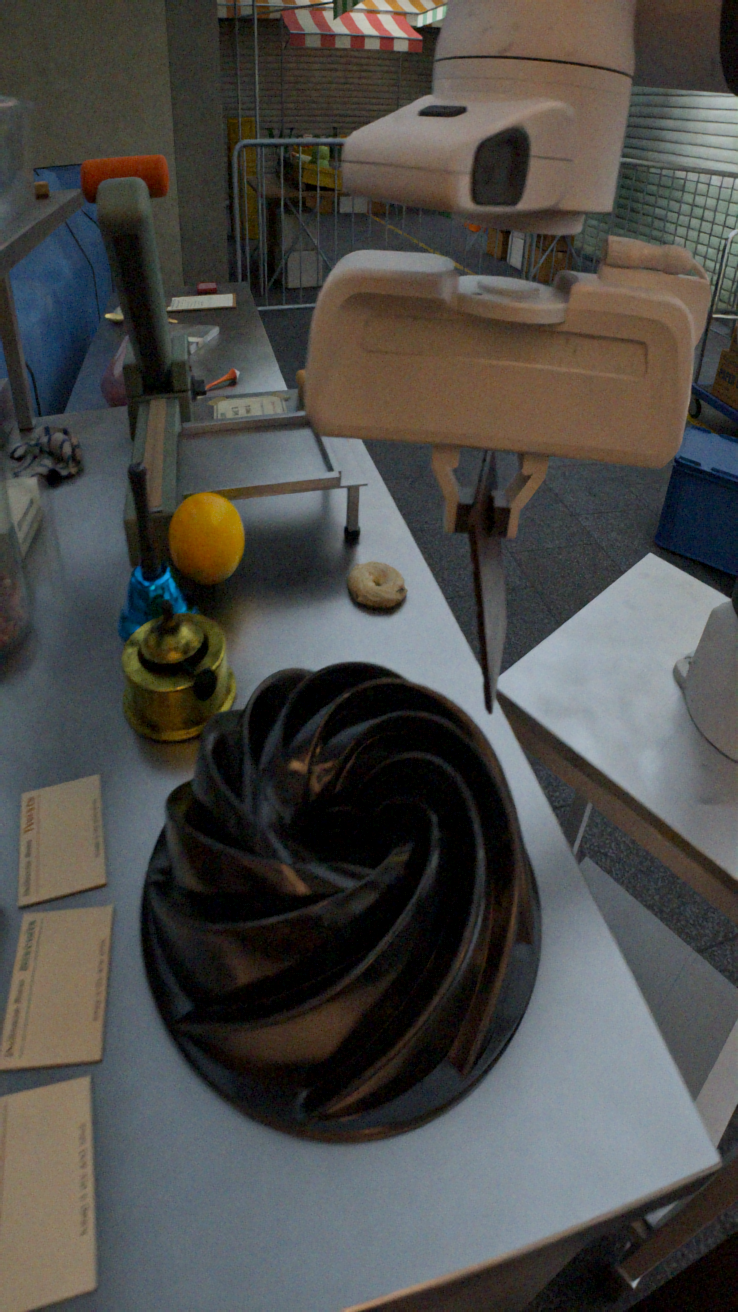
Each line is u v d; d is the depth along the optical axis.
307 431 0.765
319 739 0.392
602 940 0.375
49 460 0.816
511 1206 0.275
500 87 0.224
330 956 0.291
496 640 0.397
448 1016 0.303
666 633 0.735
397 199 0.228
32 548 0.685
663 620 0.753
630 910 0.982
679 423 0.303
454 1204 0.276
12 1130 0.287
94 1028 0.328
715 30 0.239
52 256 1.940
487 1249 0.262
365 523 0.732
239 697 0.525
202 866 0.314
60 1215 0.263
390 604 0.613
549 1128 0.300
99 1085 0.309
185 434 0.756
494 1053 0.322
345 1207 0.275
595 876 1.029
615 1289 0.820
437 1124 0.302
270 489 0.646
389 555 0.684
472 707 0.522
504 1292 0.345
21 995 0.338
